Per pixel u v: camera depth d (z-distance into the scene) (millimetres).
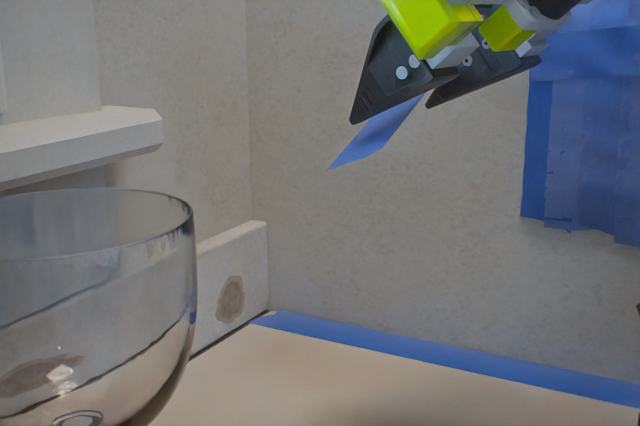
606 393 549
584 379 569
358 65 609
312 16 618
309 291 679
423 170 604
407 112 383
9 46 437
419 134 599
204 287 613
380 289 646
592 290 564
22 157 407
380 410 528
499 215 584
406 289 635
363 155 363
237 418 519
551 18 357
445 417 519
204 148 620
